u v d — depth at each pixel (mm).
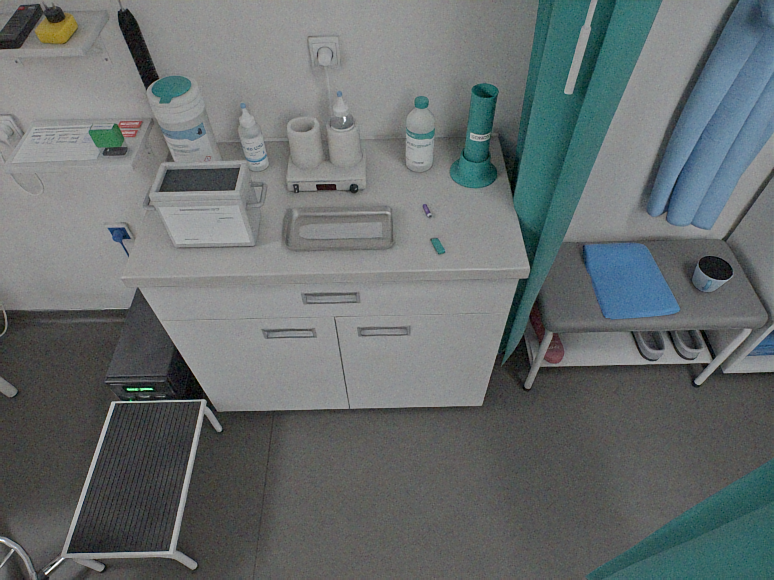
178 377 1698
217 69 1310
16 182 1545
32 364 2019
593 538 1612
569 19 922
